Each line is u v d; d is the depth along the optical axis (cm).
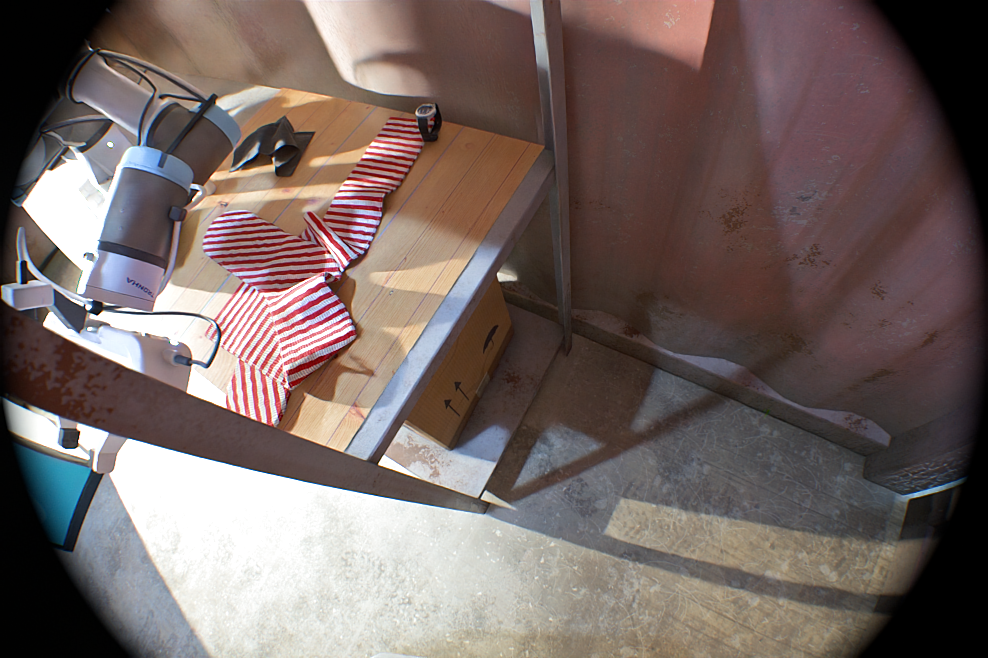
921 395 63.9
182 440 20.0
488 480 84.1
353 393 41.7
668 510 86.3
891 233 44.3
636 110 50.6
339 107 63.5
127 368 16.4
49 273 161.9
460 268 46.1
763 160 43.8
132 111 40.0
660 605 78.7
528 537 88.6
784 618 73.2
